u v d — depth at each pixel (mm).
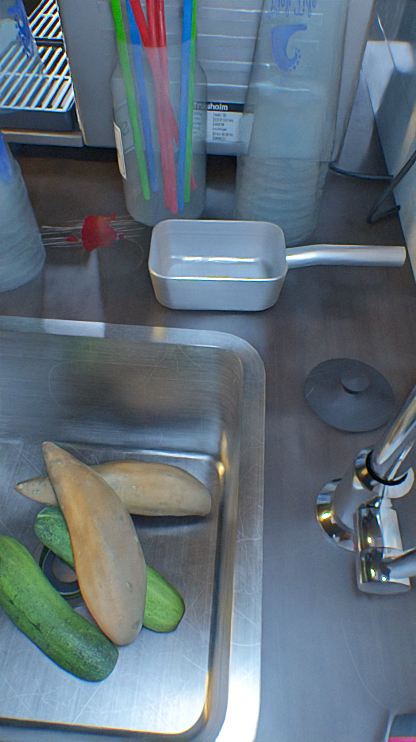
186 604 475
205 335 432
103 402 505
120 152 475
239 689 276
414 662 287
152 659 447
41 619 428
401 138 559
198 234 471
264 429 378
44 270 481
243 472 355
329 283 479
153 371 459
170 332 434
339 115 526
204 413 507
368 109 694
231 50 485
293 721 269
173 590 450
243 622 296
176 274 479
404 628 298
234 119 537
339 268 492
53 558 498
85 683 435
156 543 509
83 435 560
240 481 351
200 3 456
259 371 410
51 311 448
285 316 451
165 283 419
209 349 429
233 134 550
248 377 406
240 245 480
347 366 411
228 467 521
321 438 375
